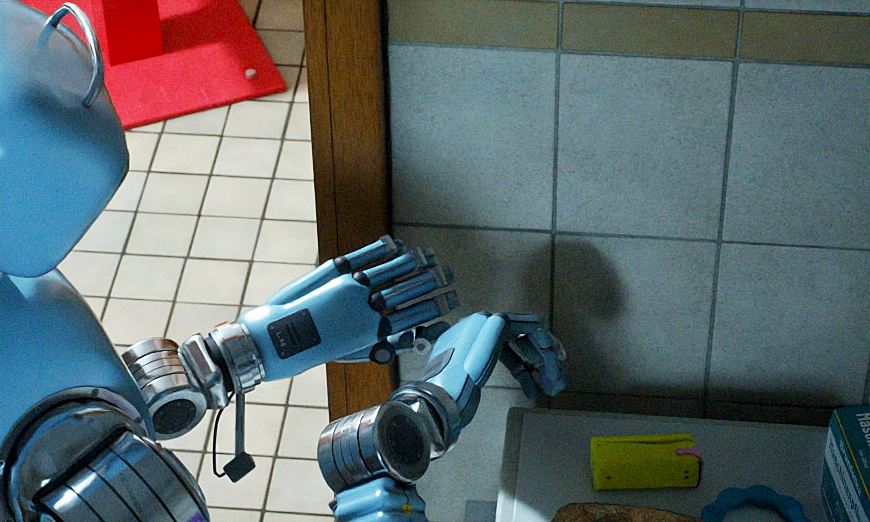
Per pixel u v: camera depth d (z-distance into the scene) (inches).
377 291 75.40
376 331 75.09
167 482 59.07
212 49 156.49
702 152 76.59
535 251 80.40
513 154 77.58
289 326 75.40
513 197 78.86
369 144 76.49
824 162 76.31
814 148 75.96
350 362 76.08
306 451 127.28
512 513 78.49
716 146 76.35
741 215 78.25
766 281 80.15
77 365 61.16
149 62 155.44
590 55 74.43
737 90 74.72
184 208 144.01
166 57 155.86
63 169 56.90
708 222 78.62
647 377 83.93
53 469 59.82
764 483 79.21
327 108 75.69
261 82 153.43
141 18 153.62
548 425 81.58
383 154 77.08
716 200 77.92
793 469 79.70
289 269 139.29
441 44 74.85
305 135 149.62
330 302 75.20
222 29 158.31
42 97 56.72
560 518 73.60
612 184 77.96
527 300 82.02
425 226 80.22
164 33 158.06
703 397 84.34
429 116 76.88
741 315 81.35
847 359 82.22
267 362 75.55
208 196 144.90
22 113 56.07
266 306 75.98
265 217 143.21
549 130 76.72
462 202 79.26
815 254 79.07
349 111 75.64
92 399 61.65
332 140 76.63
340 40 73.72
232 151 148.44
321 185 78.06
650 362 83.41
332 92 75.18
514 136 77.05
